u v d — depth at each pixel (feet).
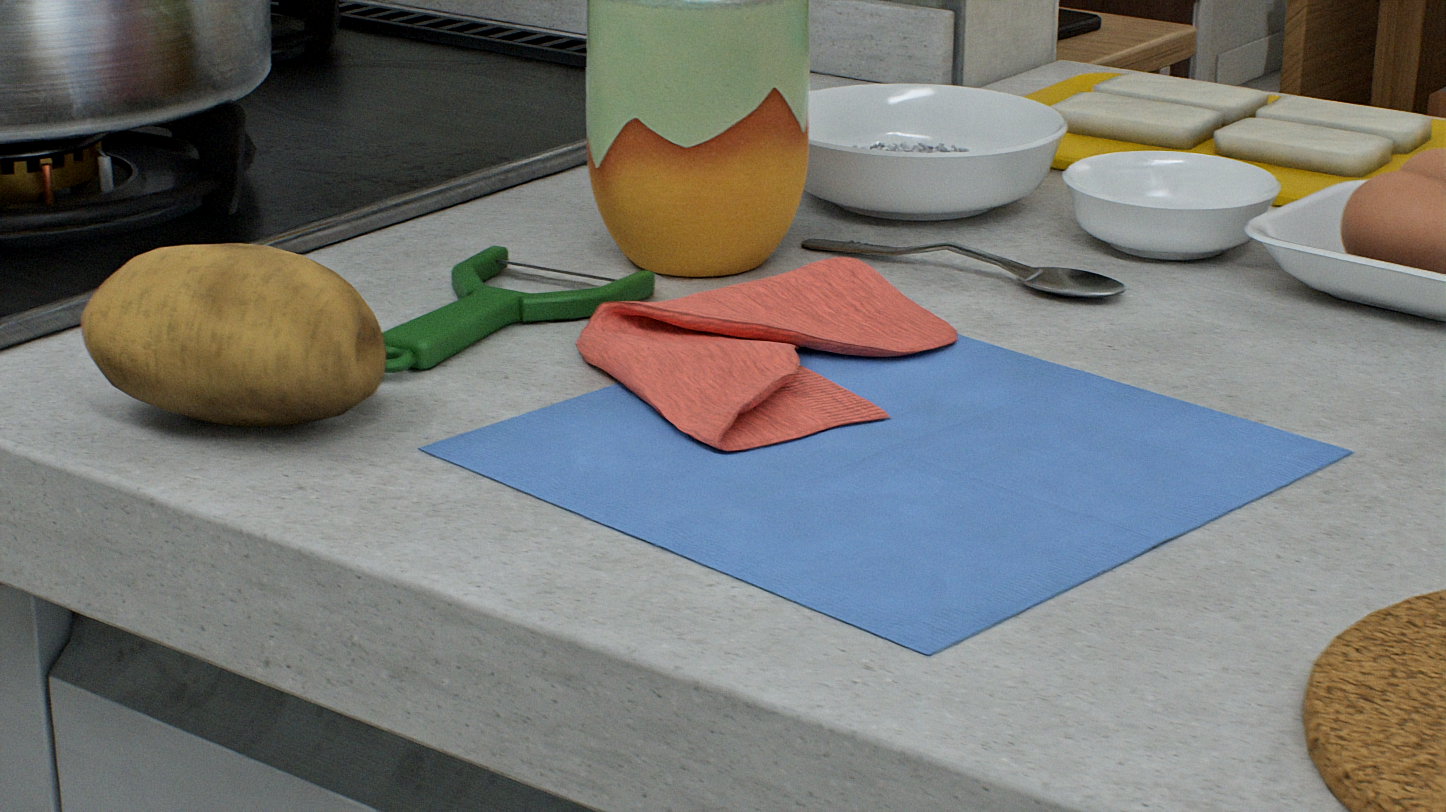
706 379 2.656
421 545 2.300
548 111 3.794
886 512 2.378
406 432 2.575
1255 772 1.905
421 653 2.245
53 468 2.496
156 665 2.659
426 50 4.199
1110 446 2.548
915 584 2.222
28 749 2.778
